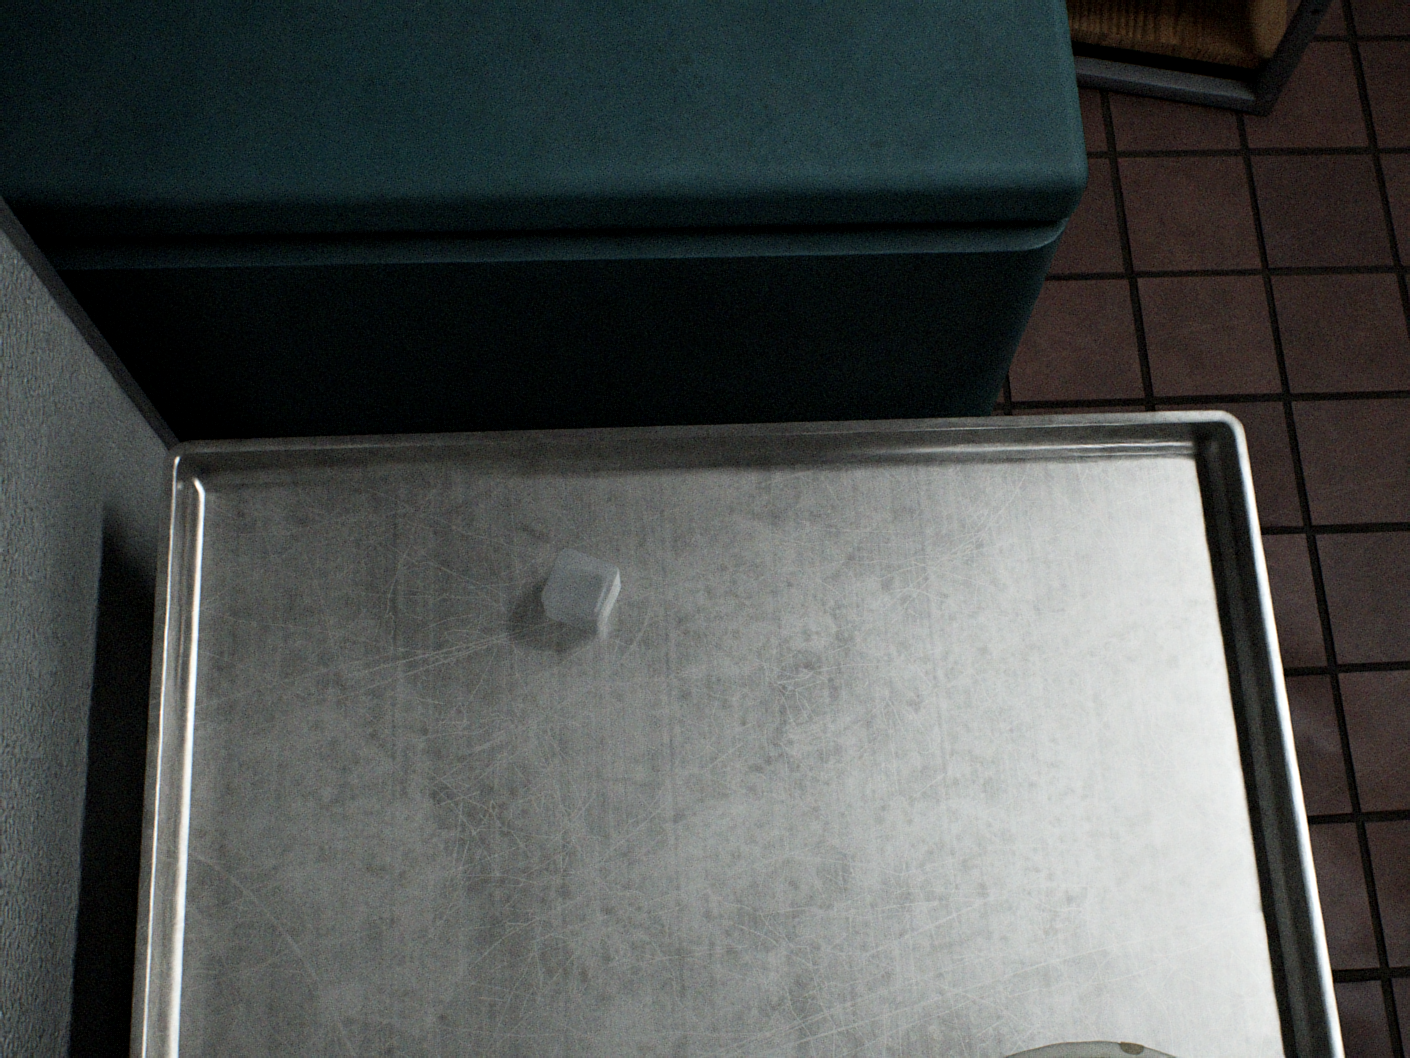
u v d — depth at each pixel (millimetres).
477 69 765
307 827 676
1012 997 679
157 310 809
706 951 674
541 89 765
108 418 747
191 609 699
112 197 735
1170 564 744
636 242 795
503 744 694
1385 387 1720
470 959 666
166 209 743
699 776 697
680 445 729
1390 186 1798
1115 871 699
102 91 745
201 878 667
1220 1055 678
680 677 709
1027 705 718
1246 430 1691
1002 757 710
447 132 754
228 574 707
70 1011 670
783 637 719
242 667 695
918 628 725
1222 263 1750
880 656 720
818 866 689
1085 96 1801
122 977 733
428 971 663
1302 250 1763
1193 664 730
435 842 679
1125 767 713
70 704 685
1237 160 1792
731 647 715
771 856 689
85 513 712
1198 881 700
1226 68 1828
